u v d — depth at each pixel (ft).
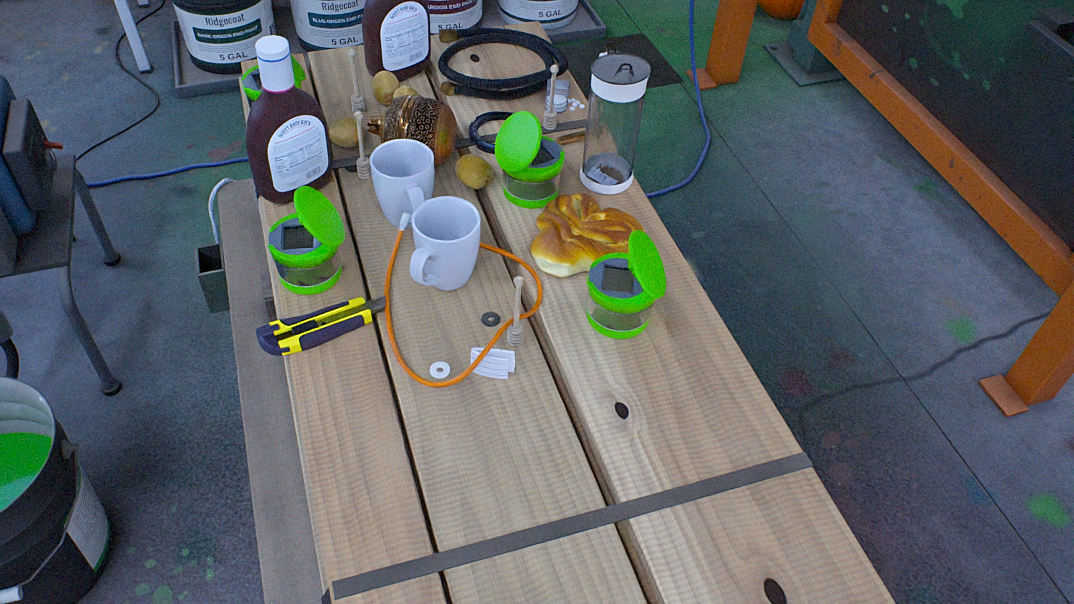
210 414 5.908
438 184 4.137
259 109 3.661
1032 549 5.421
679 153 8.064
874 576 2.854
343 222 3.933
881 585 2.833
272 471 4.386
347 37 8.703
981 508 5.613
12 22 9.248
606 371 3.404
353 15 8.559
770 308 6.765
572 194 4.122
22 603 4.667
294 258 3.449
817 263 7.132
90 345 5.630
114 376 6.095
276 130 3.688
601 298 3.364
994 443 5.966
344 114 4.493
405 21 4.467
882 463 5.826
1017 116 6.240
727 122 8.427
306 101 3.725
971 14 6.458
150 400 5.967
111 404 5.932
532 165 3.933
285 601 3.928
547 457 3.126
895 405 6.163
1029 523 5.547
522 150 3.818
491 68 4.833
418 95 4.427
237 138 7.989
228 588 5.077
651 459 3.136
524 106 4.597
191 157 7.779
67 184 5.872
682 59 9.172
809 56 8.893
